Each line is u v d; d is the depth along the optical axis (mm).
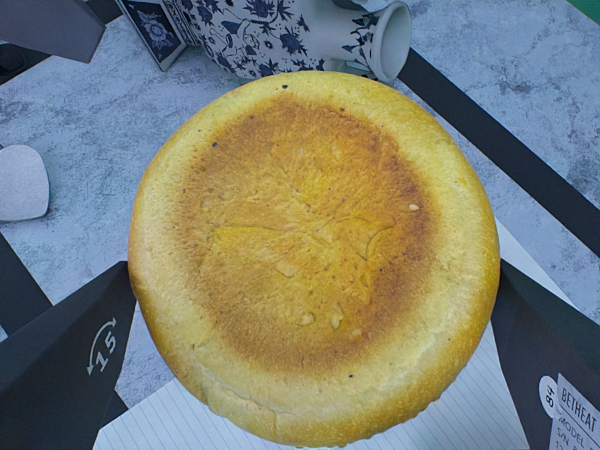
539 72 514
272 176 99
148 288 96
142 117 465
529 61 519
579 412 74
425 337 84
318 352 85
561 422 78
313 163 99
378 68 342
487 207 94
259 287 91
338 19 355
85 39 119
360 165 96
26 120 457
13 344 78
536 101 500
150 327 96
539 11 547
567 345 76
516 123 488
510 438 377
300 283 91
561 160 475
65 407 83
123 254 414
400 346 83
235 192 99
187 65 490
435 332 84
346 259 91
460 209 91
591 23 546
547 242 442
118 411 369
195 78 485
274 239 95
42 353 76
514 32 533
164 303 93
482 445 374
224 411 89
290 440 86
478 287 87
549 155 476
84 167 442
